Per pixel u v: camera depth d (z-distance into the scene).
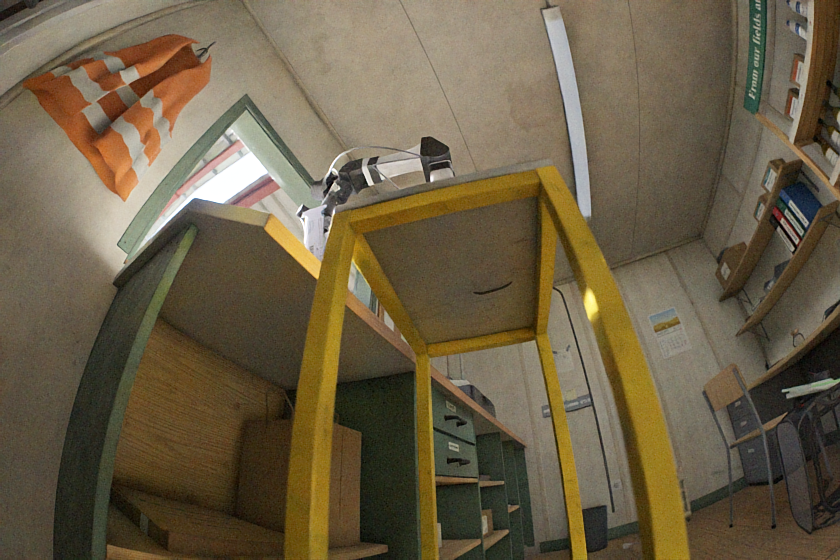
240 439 0.686
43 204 0.313
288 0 1.111
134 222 0.555
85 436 0.209
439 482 0.767
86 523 0.119
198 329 0.617
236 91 1.003
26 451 0.169
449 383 0.925
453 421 0.943
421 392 0.644
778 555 0.279
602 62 1.399
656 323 2.308
